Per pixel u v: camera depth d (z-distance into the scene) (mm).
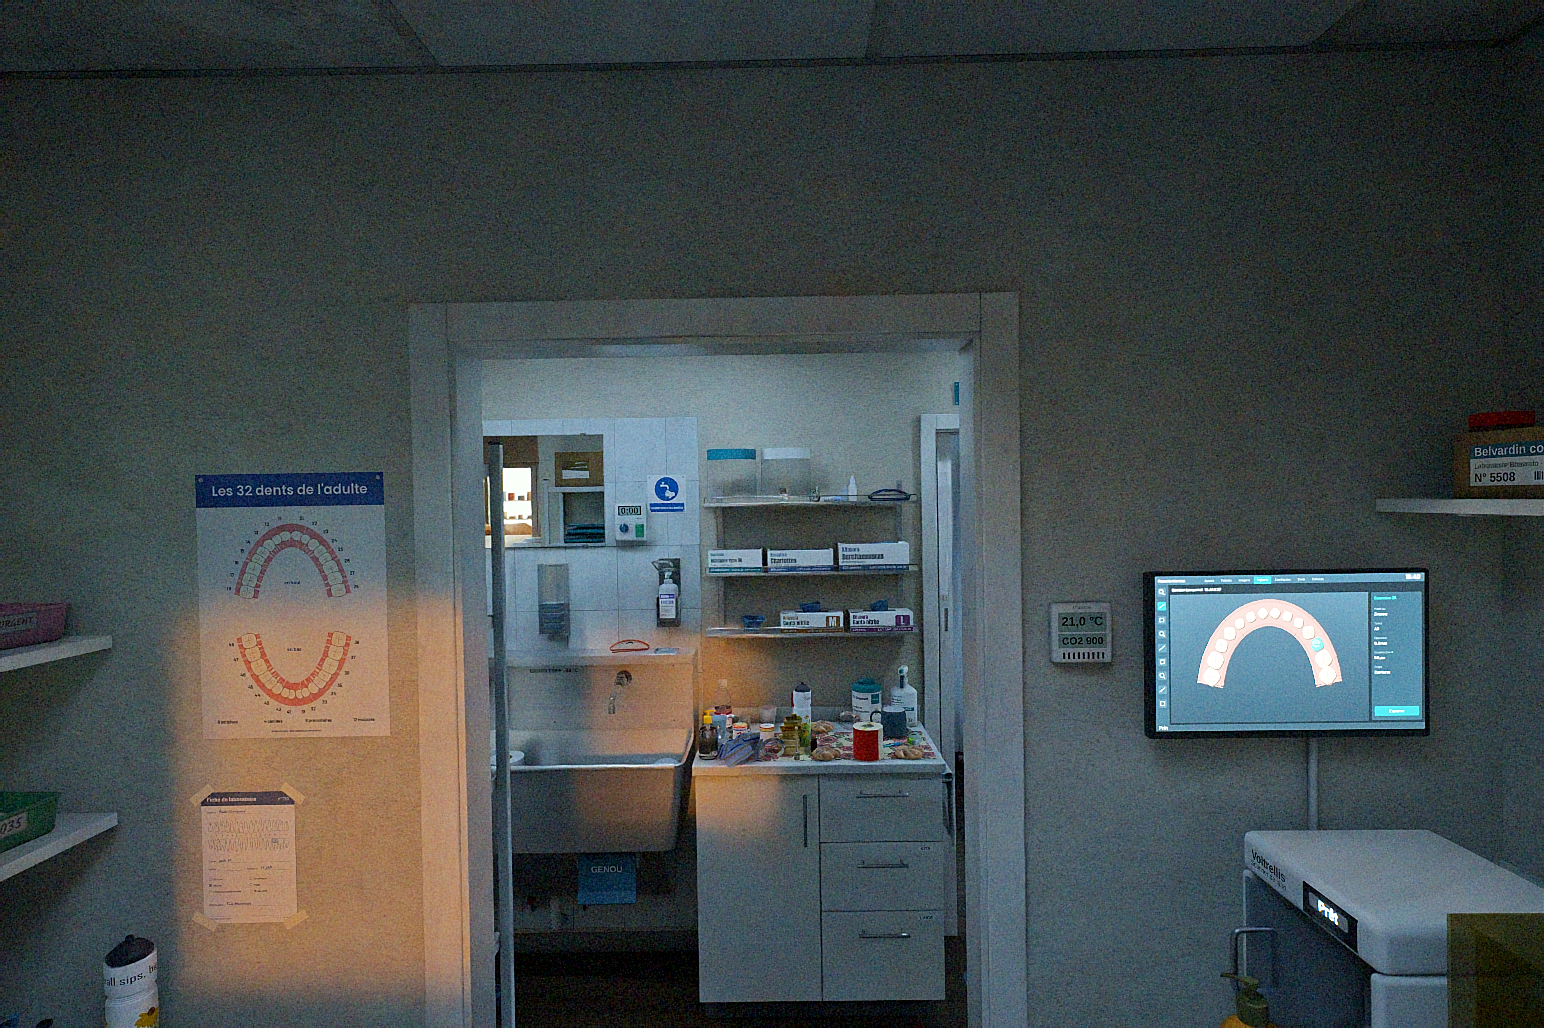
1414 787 1270
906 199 1258
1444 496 1260
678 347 1288
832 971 2669
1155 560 1266
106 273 1270
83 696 1284
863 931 2648
